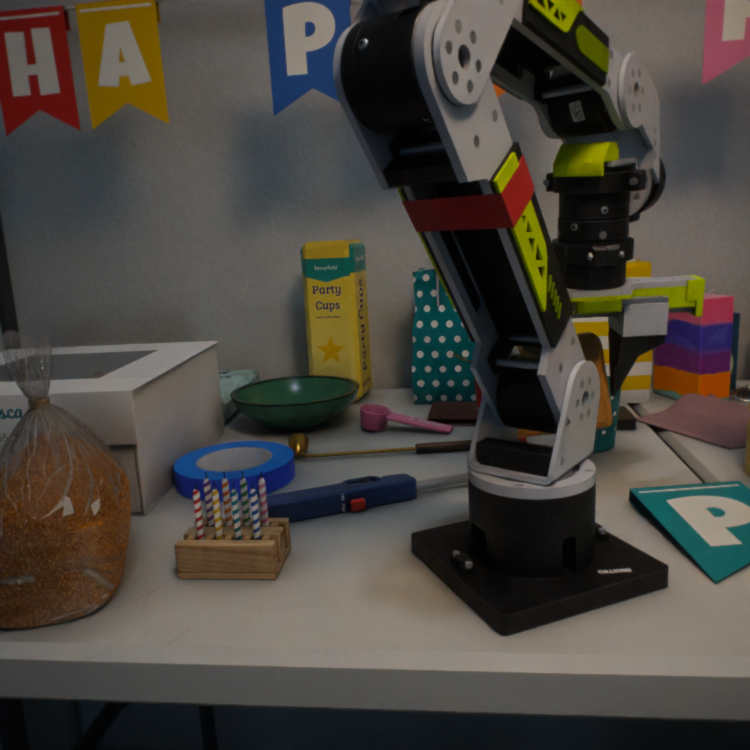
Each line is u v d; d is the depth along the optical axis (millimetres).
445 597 503
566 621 465
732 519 583
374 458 817
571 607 468
